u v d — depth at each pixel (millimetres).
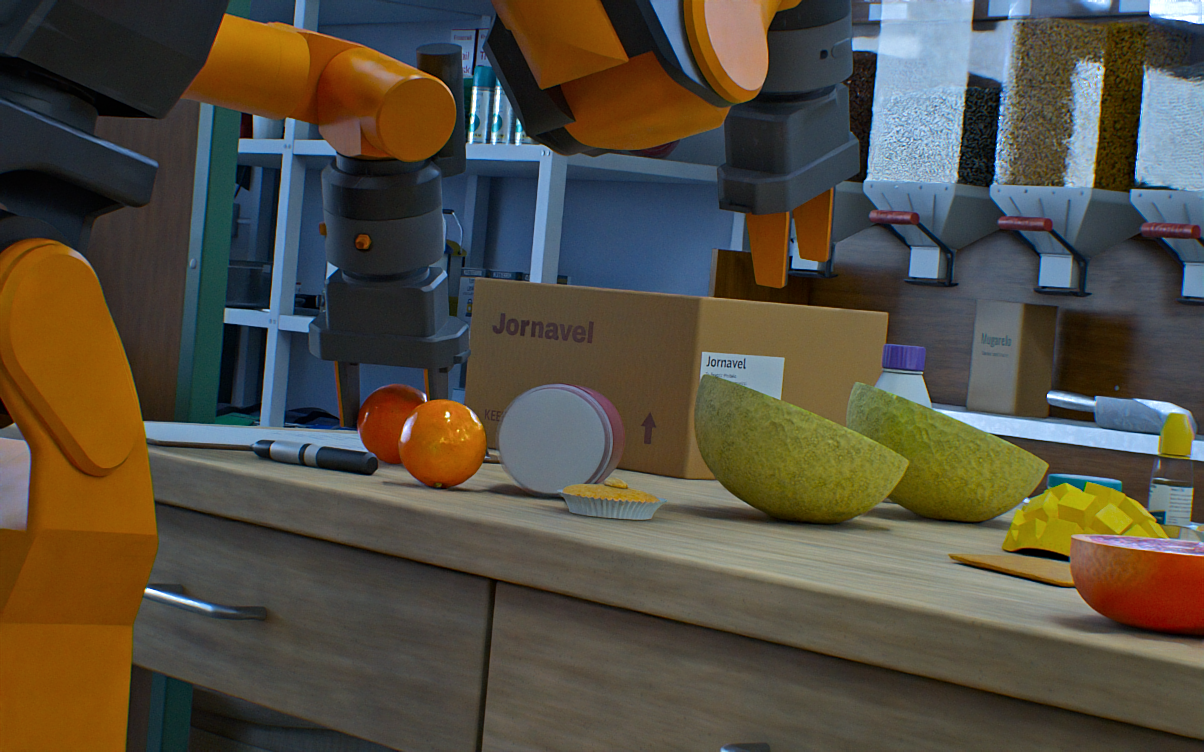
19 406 1555
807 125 1884
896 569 1689
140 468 1636
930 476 2081
